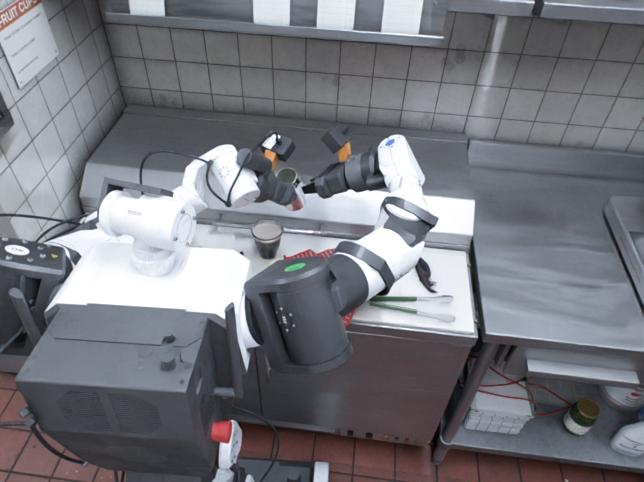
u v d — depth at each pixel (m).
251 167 1.023
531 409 1.719
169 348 0.614
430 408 1.570
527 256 1.471
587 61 1.499
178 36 1.600
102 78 1.634
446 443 1.788
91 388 0.573
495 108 1.640
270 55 1.607
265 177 1.089
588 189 1.700
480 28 1.471
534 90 1.581
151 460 0.721
